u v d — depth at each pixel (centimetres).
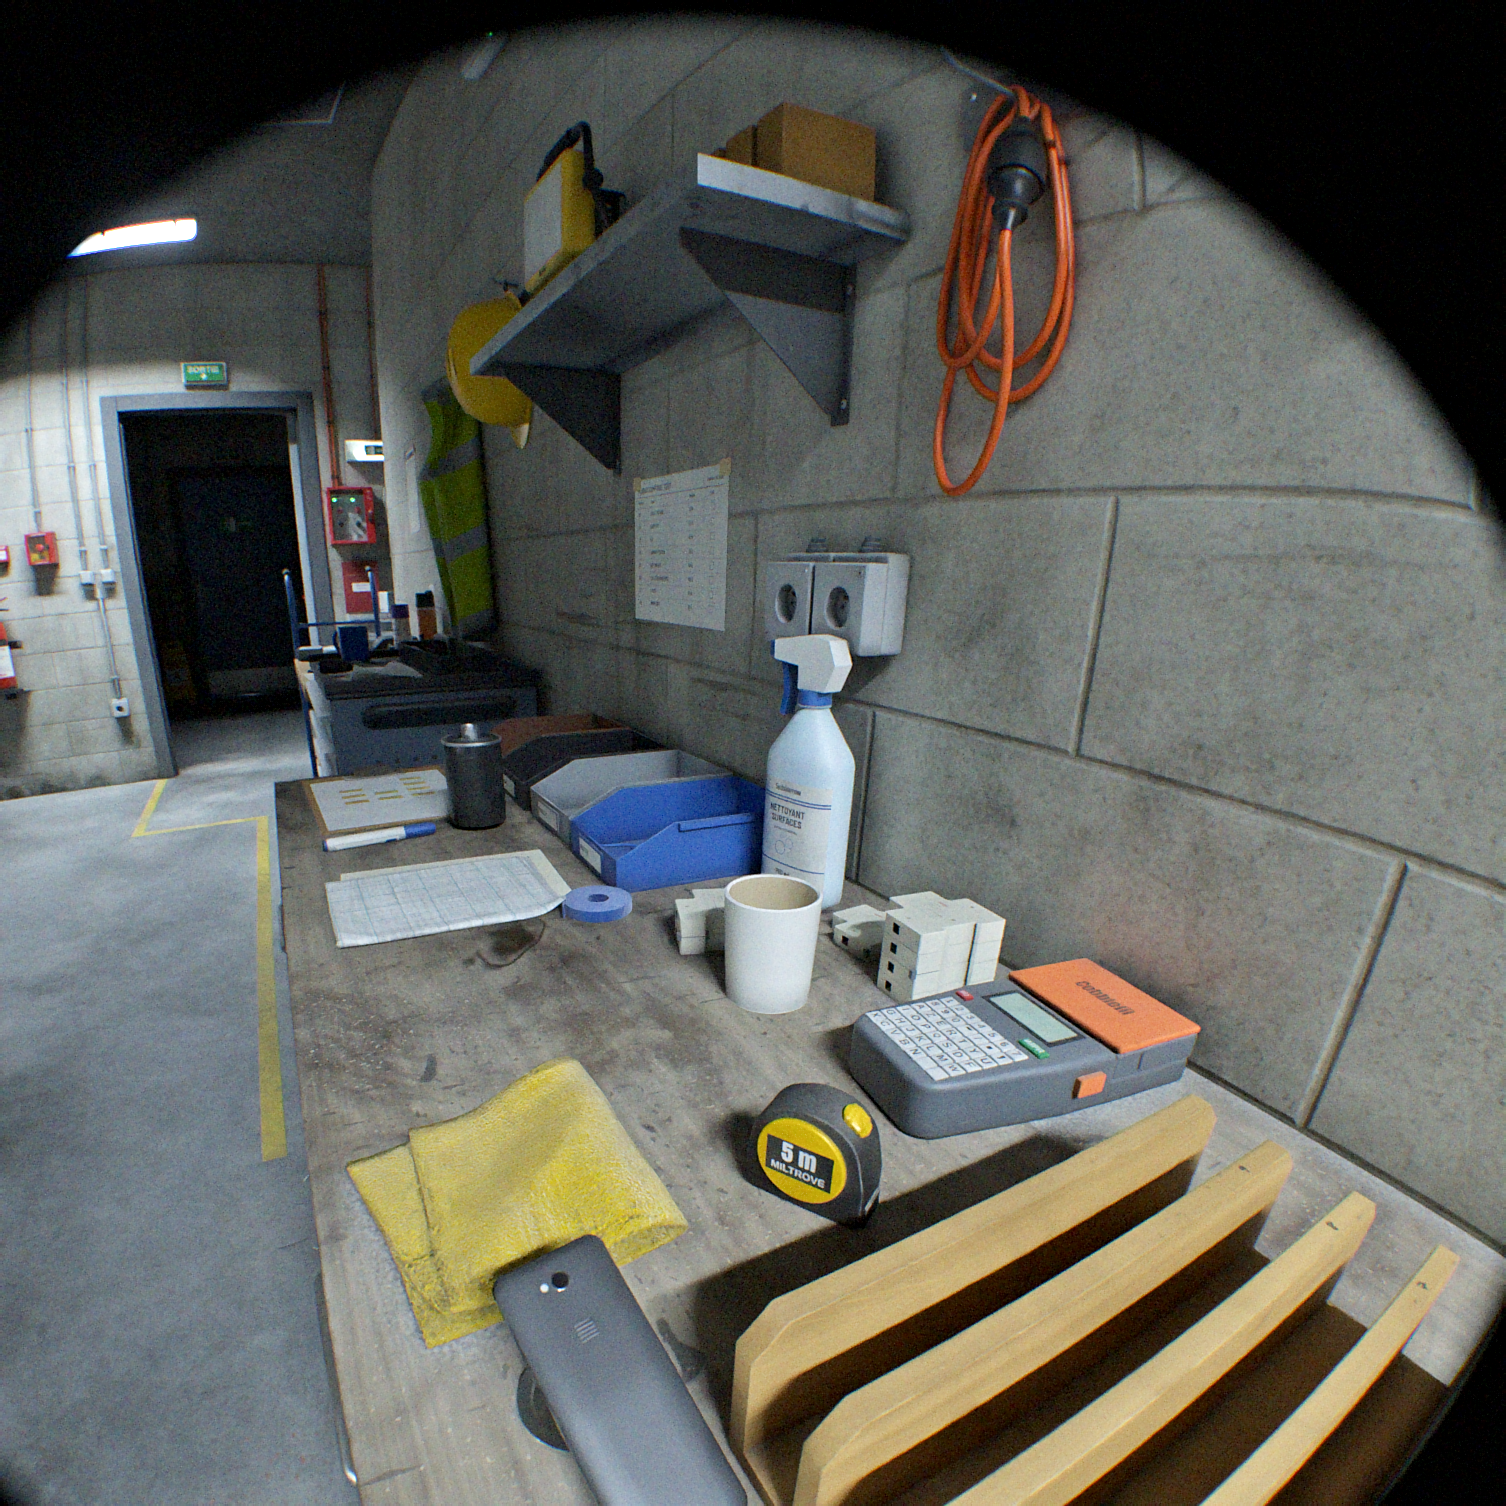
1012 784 67.7
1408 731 40.2
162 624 694.9
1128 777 57.7
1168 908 56.6
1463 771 37.8
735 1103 52.8
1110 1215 38.0
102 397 360.9
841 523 80.9
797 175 59.9
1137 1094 53.9
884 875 85.2
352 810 112.7
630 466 121.7
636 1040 59.6
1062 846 64.2
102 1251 132.6
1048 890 66.3
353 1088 53.4
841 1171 41.1
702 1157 47.9
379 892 84.1
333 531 433.9
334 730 158.8
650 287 85.5
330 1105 51.6
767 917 59.6
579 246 97.3
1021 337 57.2
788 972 62.0
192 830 358.6
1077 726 60.8
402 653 202.9
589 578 144.7
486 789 102.8
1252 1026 52.0
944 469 67.3
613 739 133.1
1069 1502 24.6
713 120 84.2
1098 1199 36.4
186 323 366.7
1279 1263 29.3
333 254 372.6
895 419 71.1
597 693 151.1
